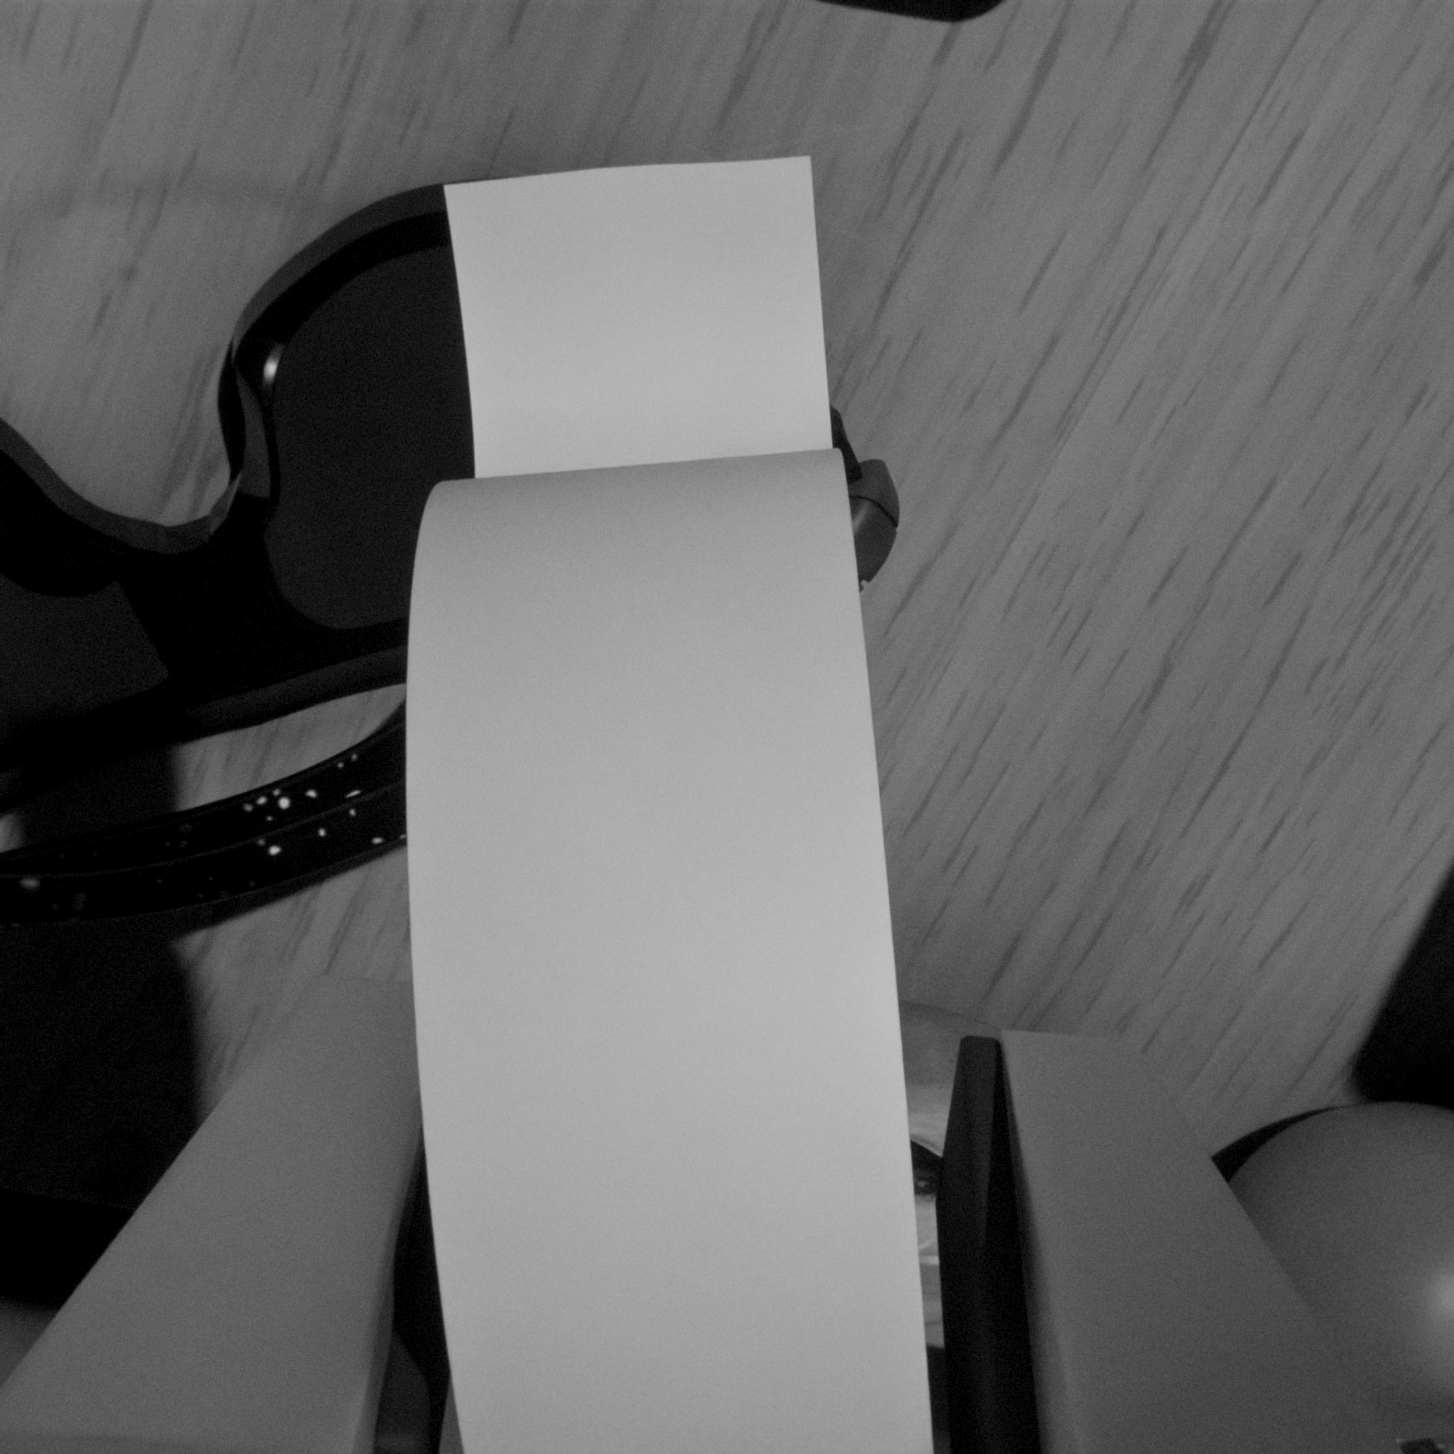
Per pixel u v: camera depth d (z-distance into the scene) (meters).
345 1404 0.116
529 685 0.126
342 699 0.348
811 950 0.121
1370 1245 0.379
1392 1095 0.414
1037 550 0.344
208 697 0.334
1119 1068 0.149
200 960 0.373
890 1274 0.121
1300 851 0.381
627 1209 0.120
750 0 0.295
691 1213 0.120
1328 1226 0.383
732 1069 0.120
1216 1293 0.129
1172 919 0.387
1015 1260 0.137
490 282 0.161
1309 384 0.333
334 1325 0.121
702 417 0.161
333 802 0.318
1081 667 0.357
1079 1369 0.123
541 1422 0.124
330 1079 0.141
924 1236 0.381
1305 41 0.305
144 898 0.311
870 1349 0.122
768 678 0.125
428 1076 0.120
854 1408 0.124
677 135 0.304
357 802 0.309
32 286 0.308
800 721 0.124
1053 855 0.377
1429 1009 0.403
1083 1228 0.134
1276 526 0.346
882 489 0.301
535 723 0.125
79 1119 0.389
